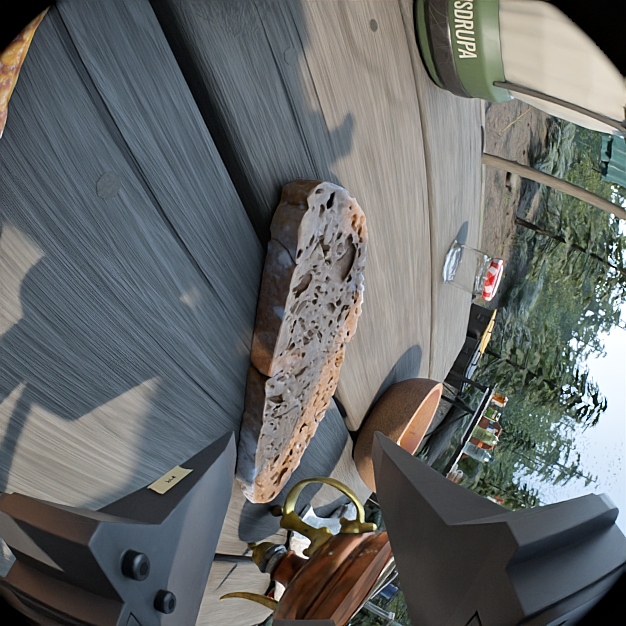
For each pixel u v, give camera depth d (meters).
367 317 0.257
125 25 0.067
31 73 0.054
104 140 0.083
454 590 0.056
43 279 0.085
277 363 0.169
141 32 0.072
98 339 0.107
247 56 0.103
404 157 0.214
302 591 0.179
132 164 0.093
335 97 0.146
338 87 0.144
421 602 0.069
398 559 0.088
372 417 0.338
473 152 0.321
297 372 0.188
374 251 0.229
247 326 0.164
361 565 0.186
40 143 0.068
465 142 0.294
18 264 0.076
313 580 0.183
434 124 0.231
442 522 0.066
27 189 0.070
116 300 0.108
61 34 0.054
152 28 0.073
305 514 0.315
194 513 0.081
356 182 0.185
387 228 0.231
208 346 0.150
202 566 0.083
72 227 0.087
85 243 0.092
